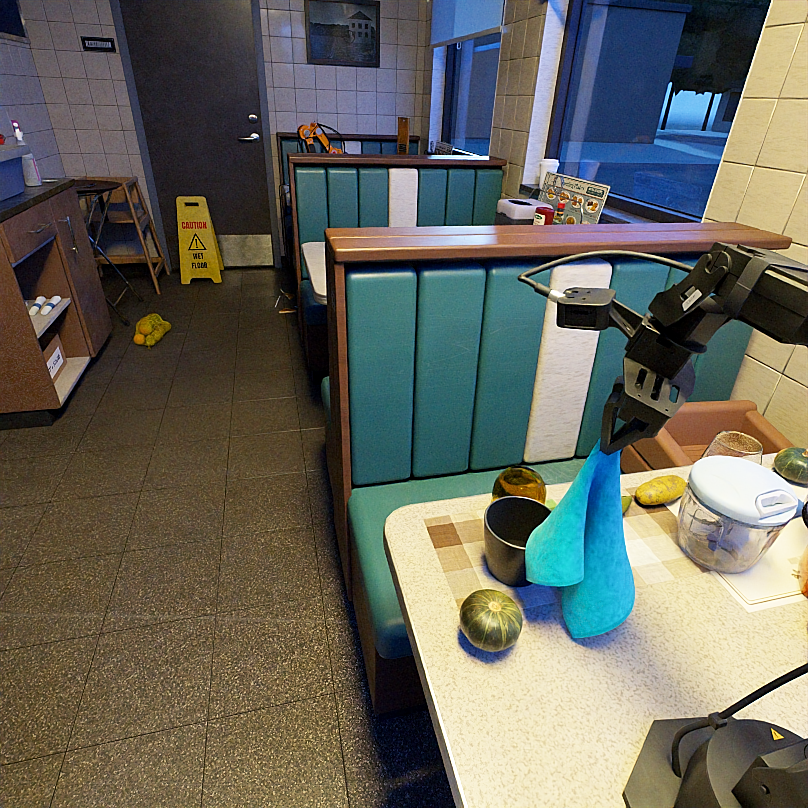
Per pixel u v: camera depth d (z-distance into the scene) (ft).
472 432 4.292
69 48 11.216
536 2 7.653
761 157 4.424
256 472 6.726
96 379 8.693
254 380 8.869
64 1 10.825
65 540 5.603
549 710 1.798
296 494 6.386
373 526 3.860
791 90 4.124
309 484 6.558
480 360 3.986
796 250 4.202
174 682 4.309
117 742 3.899
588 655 1.984
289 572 5.342
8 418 7.259
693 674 1.933
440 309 3.676
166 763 3.789
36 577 5.170
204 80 12.101
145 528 5.798
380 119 13.368
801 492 2.888
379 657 3.472
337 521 5.063
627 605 1.896
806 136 4.042
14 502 6.080
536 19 7.696
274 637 4.698
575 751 1.687
